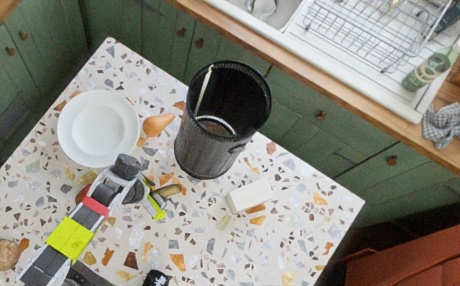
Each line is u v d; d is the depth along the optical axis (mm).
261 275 1152
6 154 1960
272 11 1419
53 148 1256
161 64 1784
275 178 1214
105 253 1179
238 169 1223
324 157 1603
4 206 1220
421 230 1889
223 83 1022
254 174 1218
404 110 1218
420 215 1784
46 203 1218
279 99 1467
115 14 1671
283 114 1530
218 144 929
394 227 2015
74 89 1298
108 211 815
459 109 1184
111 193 834
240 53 1385
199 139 955
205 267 1162
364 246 2016
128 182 871
